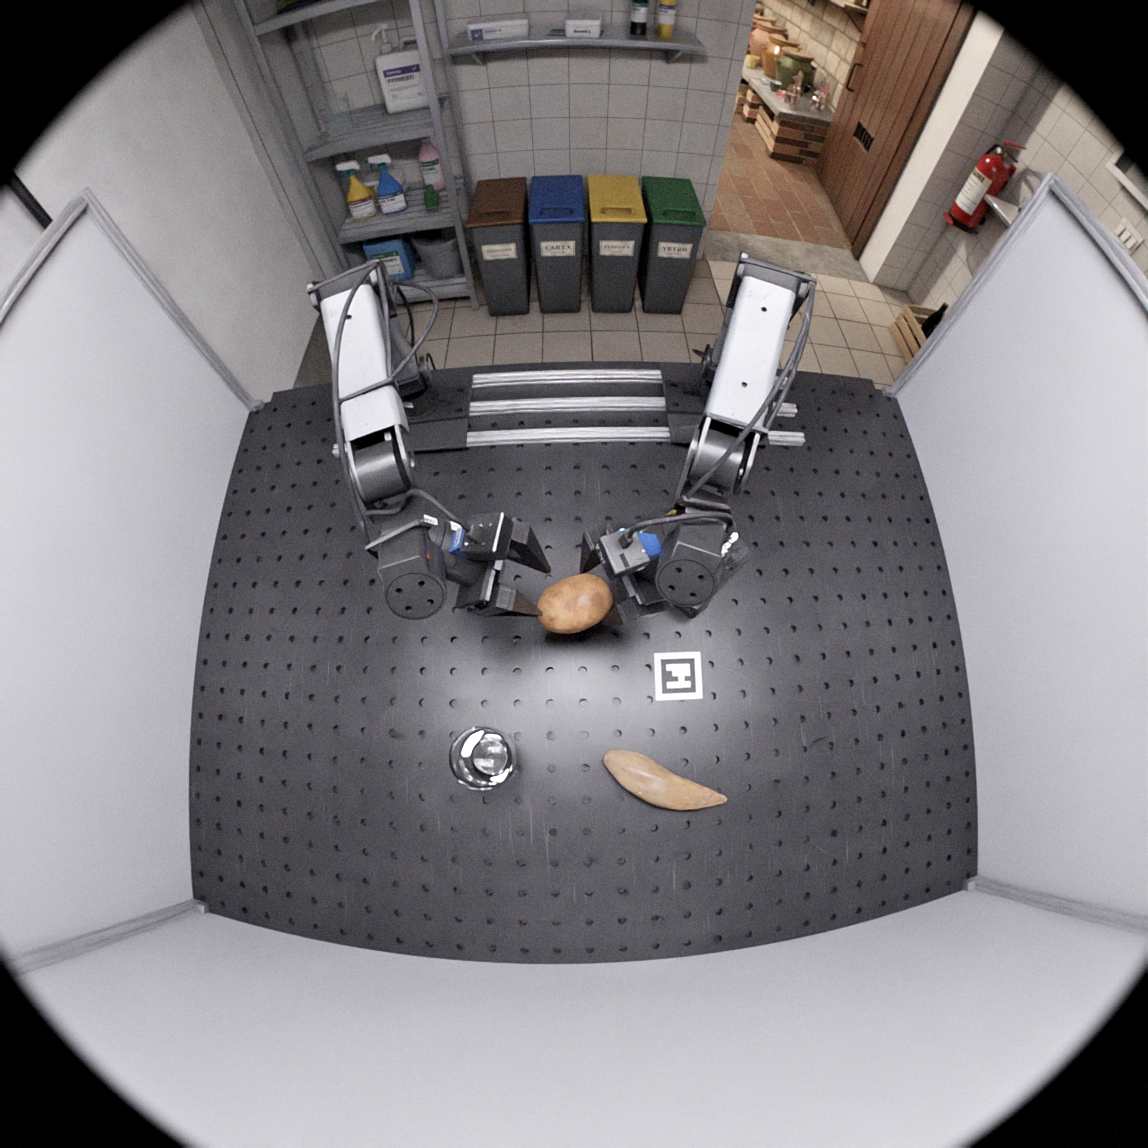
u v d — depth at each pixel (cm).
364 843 68.4
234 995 39.8
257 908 63.5
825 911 64.2
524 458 88.9
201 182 77.2
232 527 85.3
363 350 45.0
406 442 47.1
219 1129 18.5
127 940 43.2
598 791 71.7
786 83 229.0
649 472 88.0
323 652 78.0
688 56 116.6
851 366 195.4
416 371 72.9
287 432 91.9
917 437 89.4
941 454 82.0
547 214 152.5
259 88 90.9
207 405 79.0
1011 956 37.6
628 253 168.8
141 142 55.0
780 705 75.4
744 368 46.4
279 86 99.7
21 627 39.0
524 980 57.0
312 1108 24.6
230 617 79.7
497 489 87.0
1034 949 36.7
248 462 89.9
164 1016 30.5
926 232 176.1
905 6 111.4
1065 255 41.8
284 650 78.0
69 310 41.9
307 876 66.1
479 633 79.2
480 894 66.4
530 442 89.3
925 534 84.7
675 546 45.4
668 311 200.0
